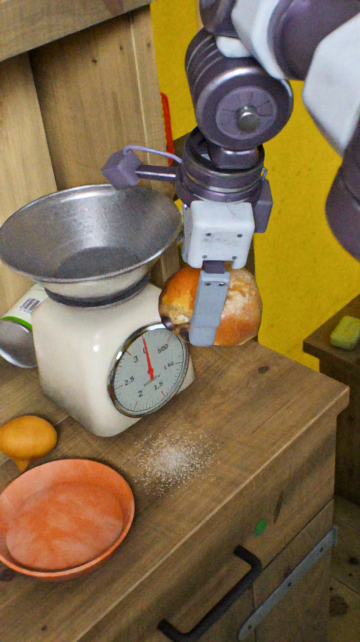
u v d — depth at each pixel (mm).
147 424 901
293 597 1065
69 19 680
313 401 905
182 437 879
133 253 879
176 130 1286
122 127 899
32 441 832
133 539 777
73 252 889
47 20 664
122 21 810
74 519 795
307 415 888
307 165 1610
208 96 535
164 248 771
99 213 893
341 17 416
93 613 716
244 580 842
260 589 972
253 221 612
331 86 387
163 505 806
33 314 881
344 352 1605
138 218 878
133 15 800
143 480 835
